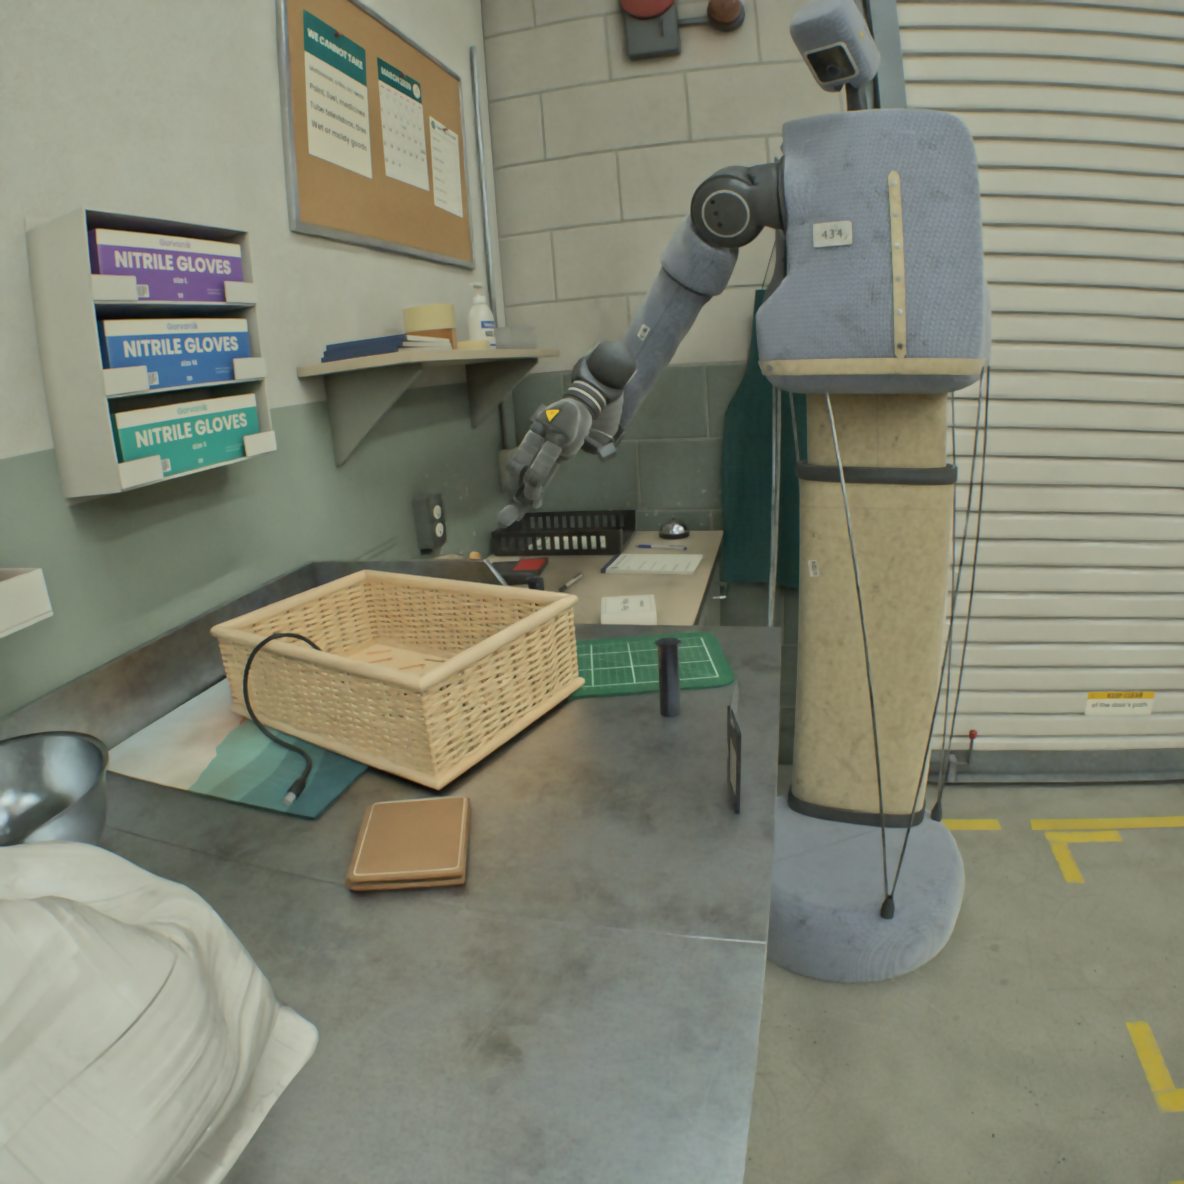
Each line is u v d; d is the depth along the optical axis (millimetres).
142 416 722
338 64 1137
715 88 1682
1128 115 1377
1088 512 1719
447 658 969
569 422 1001
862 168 1042
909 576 1407
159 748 768
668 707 781
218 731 806
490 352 1373
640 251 1873
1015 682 1898
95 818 534
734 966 437
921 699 1476
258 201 1003
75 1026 249
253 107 959
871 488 1388
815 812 1647
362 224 1273
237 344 865
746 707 790
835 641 1515
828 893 1395
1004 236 1567
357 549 1334
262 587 1051
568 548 1927
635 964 448
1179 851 1525
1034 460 1721
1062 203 1498
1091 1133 911
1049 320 1598
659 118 1744
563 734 766
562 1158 315
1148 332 1528
